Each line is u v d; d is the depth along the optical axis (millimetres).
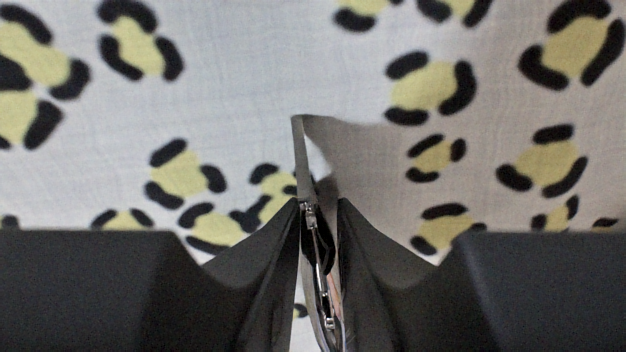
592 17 117
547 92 129
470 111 134
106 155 133
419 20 114
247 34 113
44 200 142
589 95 130
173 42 113
